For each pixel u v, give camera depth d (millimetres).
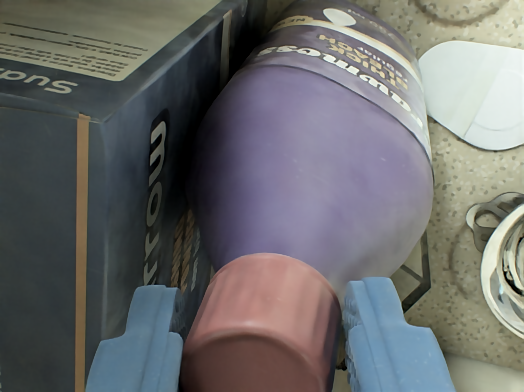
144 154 193
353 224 188
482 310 435
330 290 164
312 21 300
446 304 438
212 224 198
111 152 167
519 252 395
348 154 206
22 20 220
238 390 149
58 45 202
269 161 195
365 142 212
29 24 217
